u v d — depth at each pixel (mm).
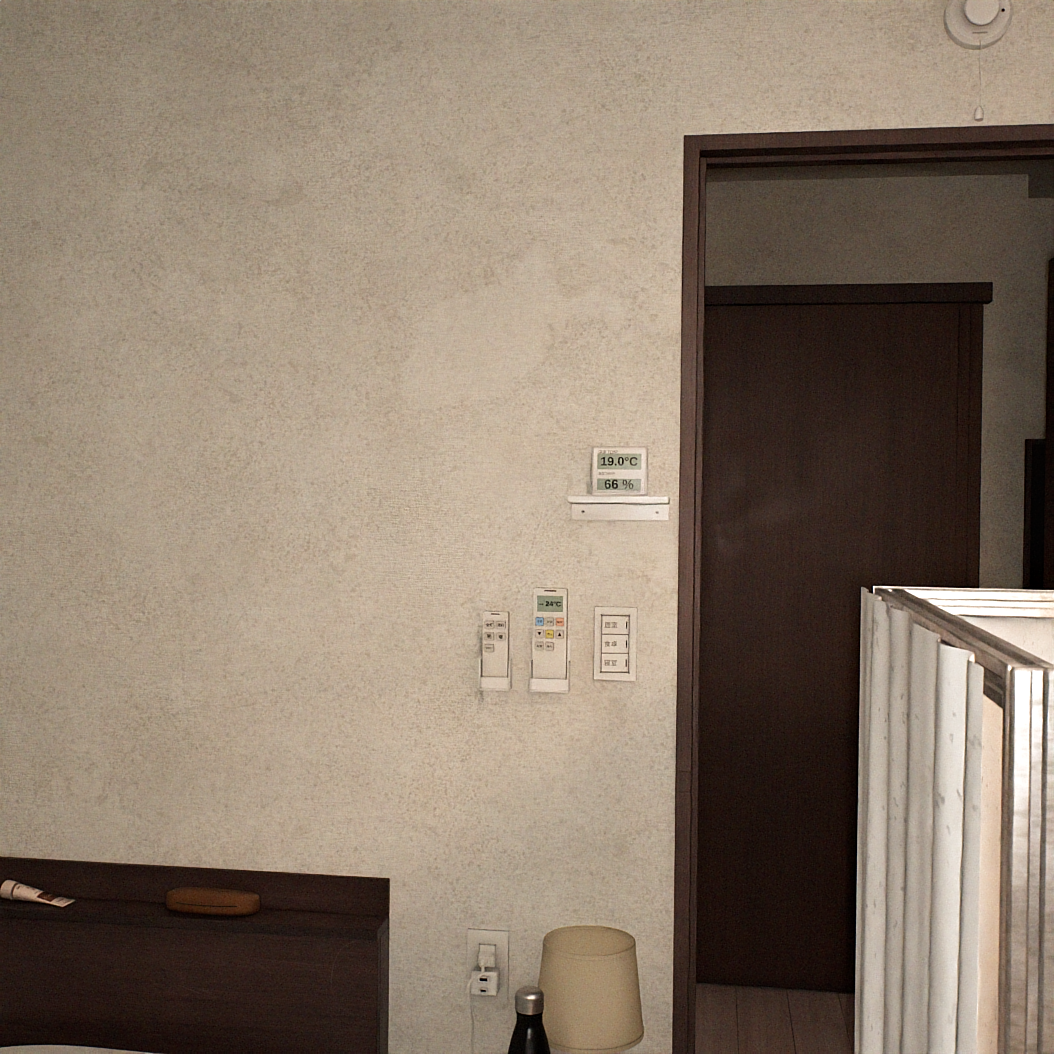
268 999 2085
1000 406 3713
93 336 2211
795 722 3761
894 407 3710
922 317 3696
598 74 2077
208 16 2174
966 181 3720
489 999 2113
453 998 2129
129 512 2204
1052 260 2858
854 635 3734
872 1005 1319
